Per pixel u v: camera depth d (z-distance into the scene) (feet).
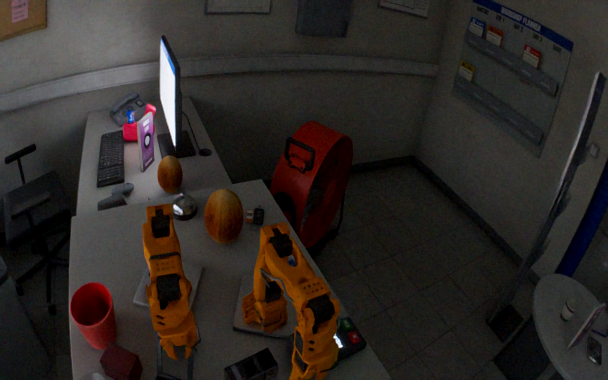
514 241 8.518
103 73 5.507
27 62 4.530
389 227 8.896
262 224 3.365
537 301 3.917
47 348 4.457
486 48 8.186
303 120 8.757
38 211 4.646
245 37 6.880
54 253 5.624
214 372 2.125
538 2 6.477
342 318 2.565
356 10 7.825
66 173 6.094
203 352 2.223
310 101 8.568
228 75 7.137
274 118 8.295
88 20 4.943
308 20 7.042
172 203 3.184
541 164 7.450
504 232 8.818
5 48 4.074
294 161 6.092
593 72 5.538
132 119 5.005
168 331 1.625
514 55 7.560
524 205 8.103
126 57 5.756
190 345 1.785
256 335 2.422
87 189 4.112
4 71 4.263
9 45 4.109
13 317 3.306
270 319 2.261
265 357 2.196
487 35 8.077
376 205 9.553
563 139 6.720
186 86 6.764
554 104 6.757
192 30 6.218
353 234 8.454
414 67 9.523
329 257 7.718
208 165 5.033
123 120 5.528
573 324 3.603
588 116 4.313
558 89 6.559
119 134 5.167
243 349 2.311
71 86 5.229
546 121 7.071
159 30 5.857
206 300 2.570
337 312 1.638
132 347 2.099
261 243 1.987
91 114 5.758
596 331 3.450
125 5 5.225
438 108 10.465
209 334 2.346
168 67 4.386
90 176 4.336
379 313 6.702
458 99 9.681
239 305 2.542
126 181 4.408
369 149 10.521
